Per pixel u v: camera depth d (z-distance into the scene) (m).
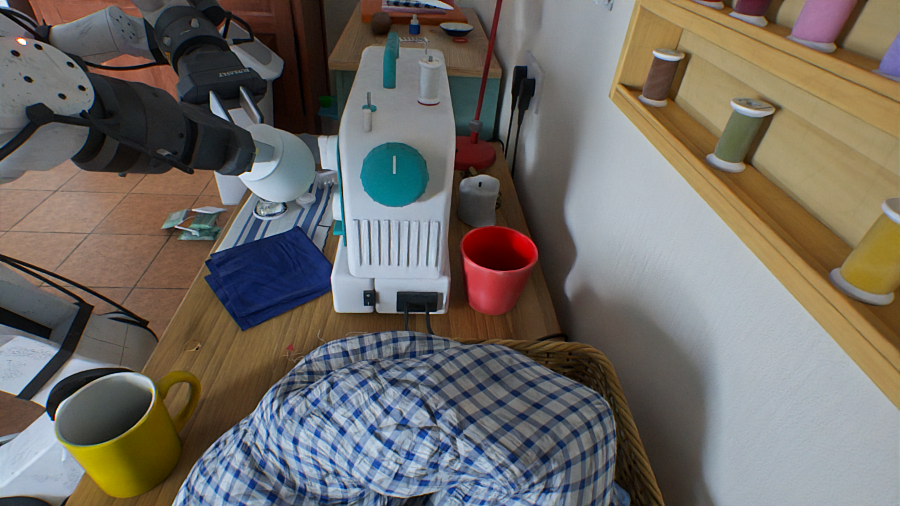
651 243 0.483
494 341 0.477
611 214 0.580
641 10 0.411
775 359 0.317
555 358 0.488
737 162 0.322
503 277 0.609
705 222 0.396
